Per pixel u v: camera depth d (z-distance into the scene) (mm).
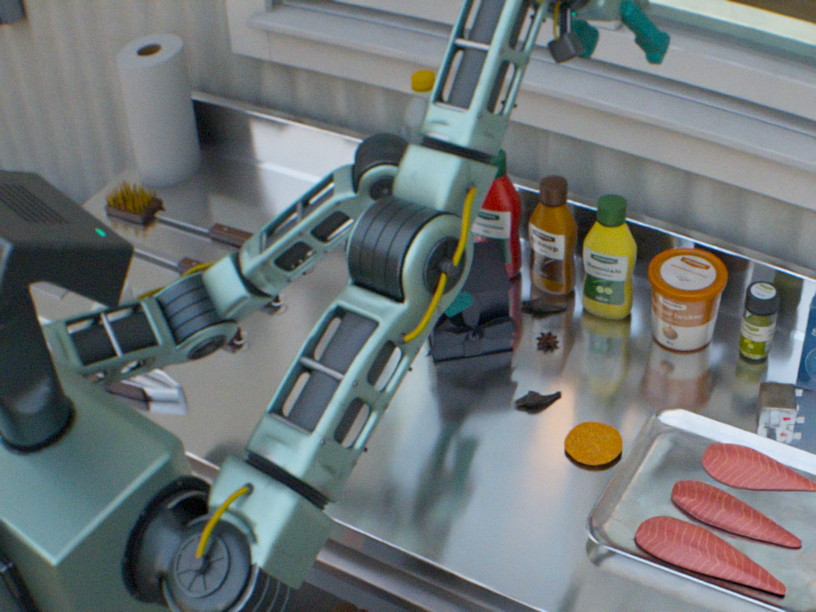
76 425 1022
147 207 1768
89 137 2102
